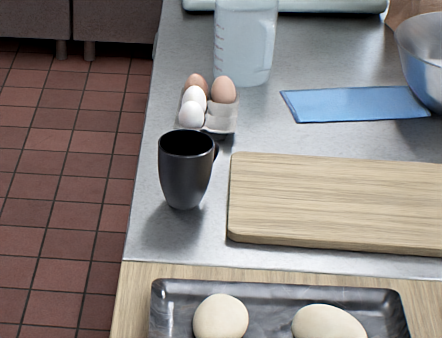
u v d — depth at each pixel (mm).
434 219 1604
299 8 2269
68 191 3389
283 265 1538
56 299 2927
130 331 1416
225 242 1587
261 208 1630
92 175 3470
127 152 3593
